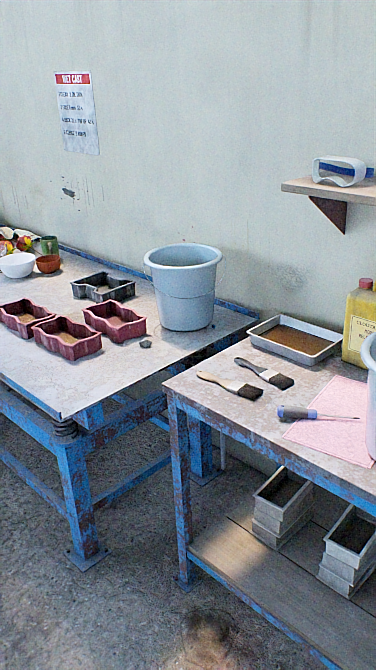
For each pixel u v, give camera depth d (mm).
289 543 1955
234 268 2259
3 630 1923
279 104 1851
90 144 2657
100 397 1732
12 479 2616
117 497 2480
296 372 1719
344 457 1351
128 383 1799
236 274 2262
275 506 1853
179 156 2265
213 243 2296
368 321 1637
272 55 1808
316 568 1856
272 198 2004
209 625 1908
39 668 1798
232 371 1741
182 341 2043
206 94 2056
